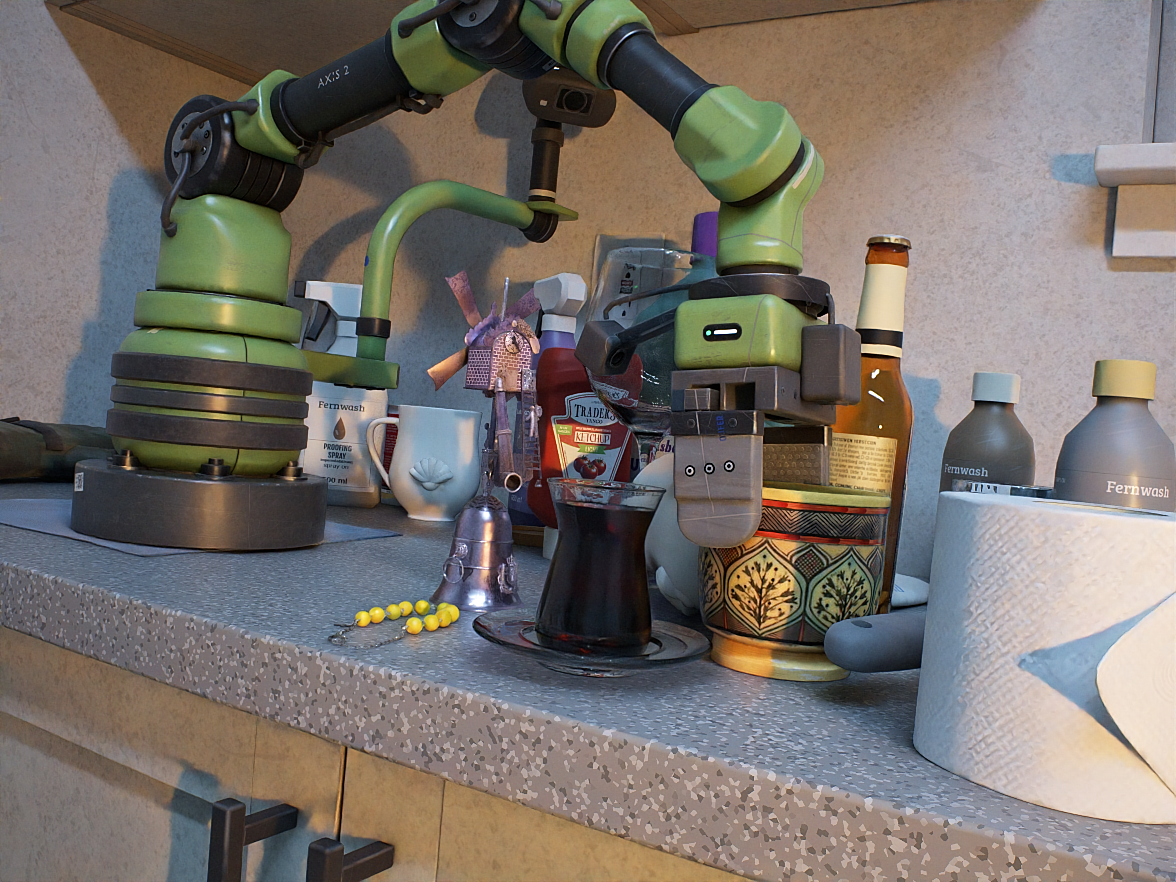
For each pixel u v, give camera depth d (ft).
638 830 1.183
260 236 2.411
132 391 2.285
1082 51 2.838
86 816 1.893
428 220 4.049
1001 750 1.100
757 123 1.653
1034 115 2.900
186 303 2.291
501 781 1.285
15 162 3.666
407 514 3.372
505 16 1.900
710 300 1.581
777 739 1.232
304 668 1.470
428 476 3.223
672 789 1.163
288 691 1.485
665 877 1.243
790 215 1.651
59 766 1.942
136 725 1.781
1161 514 1.201
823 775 1.110
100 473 2.233
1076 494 1.979
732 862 1.122
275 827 1.527
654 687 1.431
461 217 3.963
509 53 1.976
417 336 4.055
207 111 2.292
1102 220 2.799
